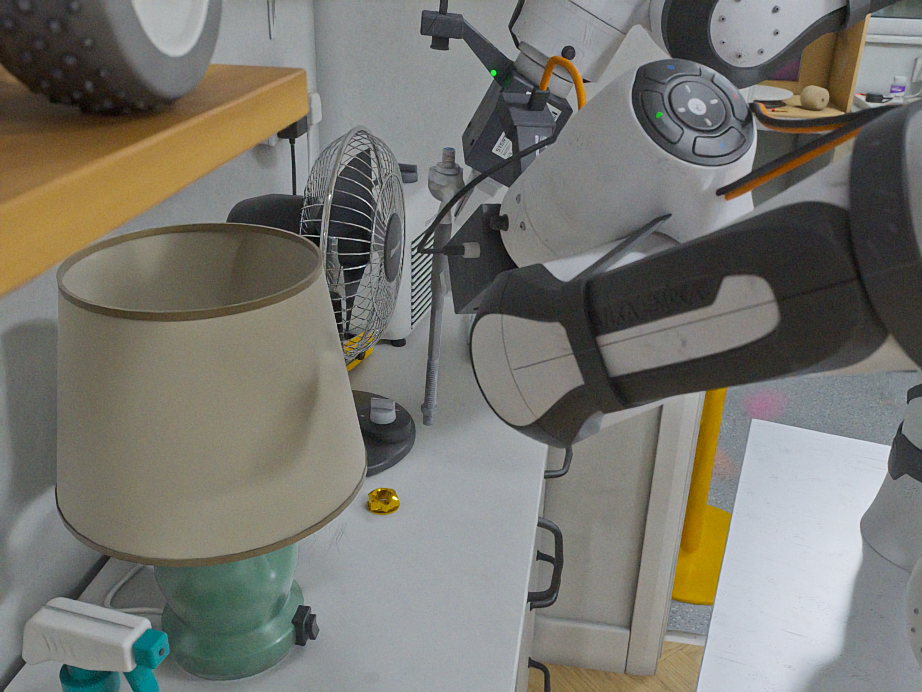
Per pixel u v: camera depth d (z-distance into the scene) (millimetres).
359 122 1498
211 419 603
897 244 277
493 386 463
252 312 598
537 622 1888
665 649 1978
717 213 453
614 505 1746
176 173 295
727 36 635
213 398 600
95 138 274
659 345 364
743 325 327
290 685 766
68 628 511
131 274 736
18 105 317
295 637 794
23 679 764
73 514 653
